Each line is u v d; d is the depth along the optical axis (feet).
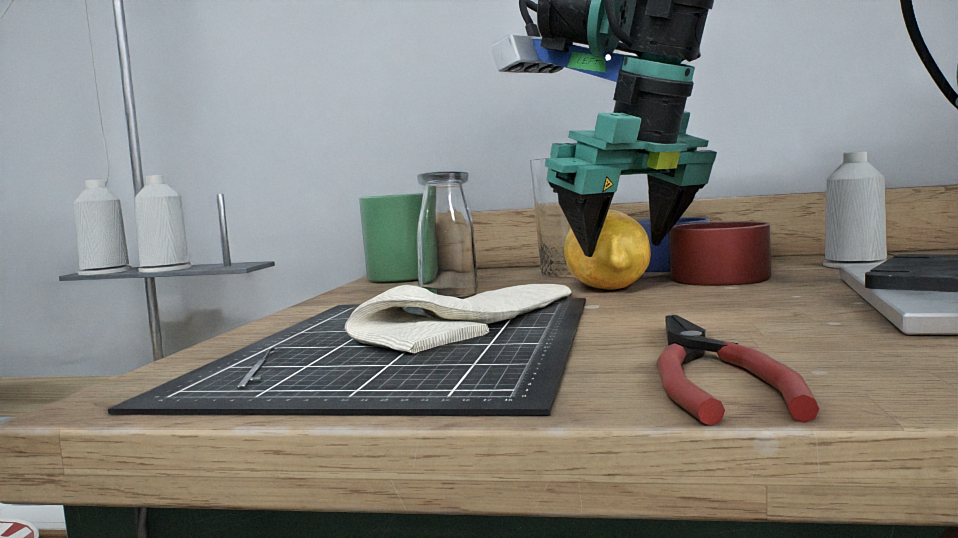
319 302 2.292
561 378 1.244
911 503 0.923
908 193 2.612
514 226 2.883
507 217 2.884
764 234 2.140
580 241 2.021
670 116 1.942
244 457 1.087
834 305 1.729
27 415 1.223
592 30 1.934
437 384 1.217
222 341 1.758
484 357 1.386
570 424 1.009
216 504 1.106
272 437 1.075
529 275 2.628
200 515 1.240
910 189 2.609
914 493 0.921
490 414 1.066
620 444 0.982
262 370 1.393
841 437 0.929
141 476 1.124
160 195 2.746
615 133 1.843
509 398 1.113
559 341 1.482
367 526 1.186
